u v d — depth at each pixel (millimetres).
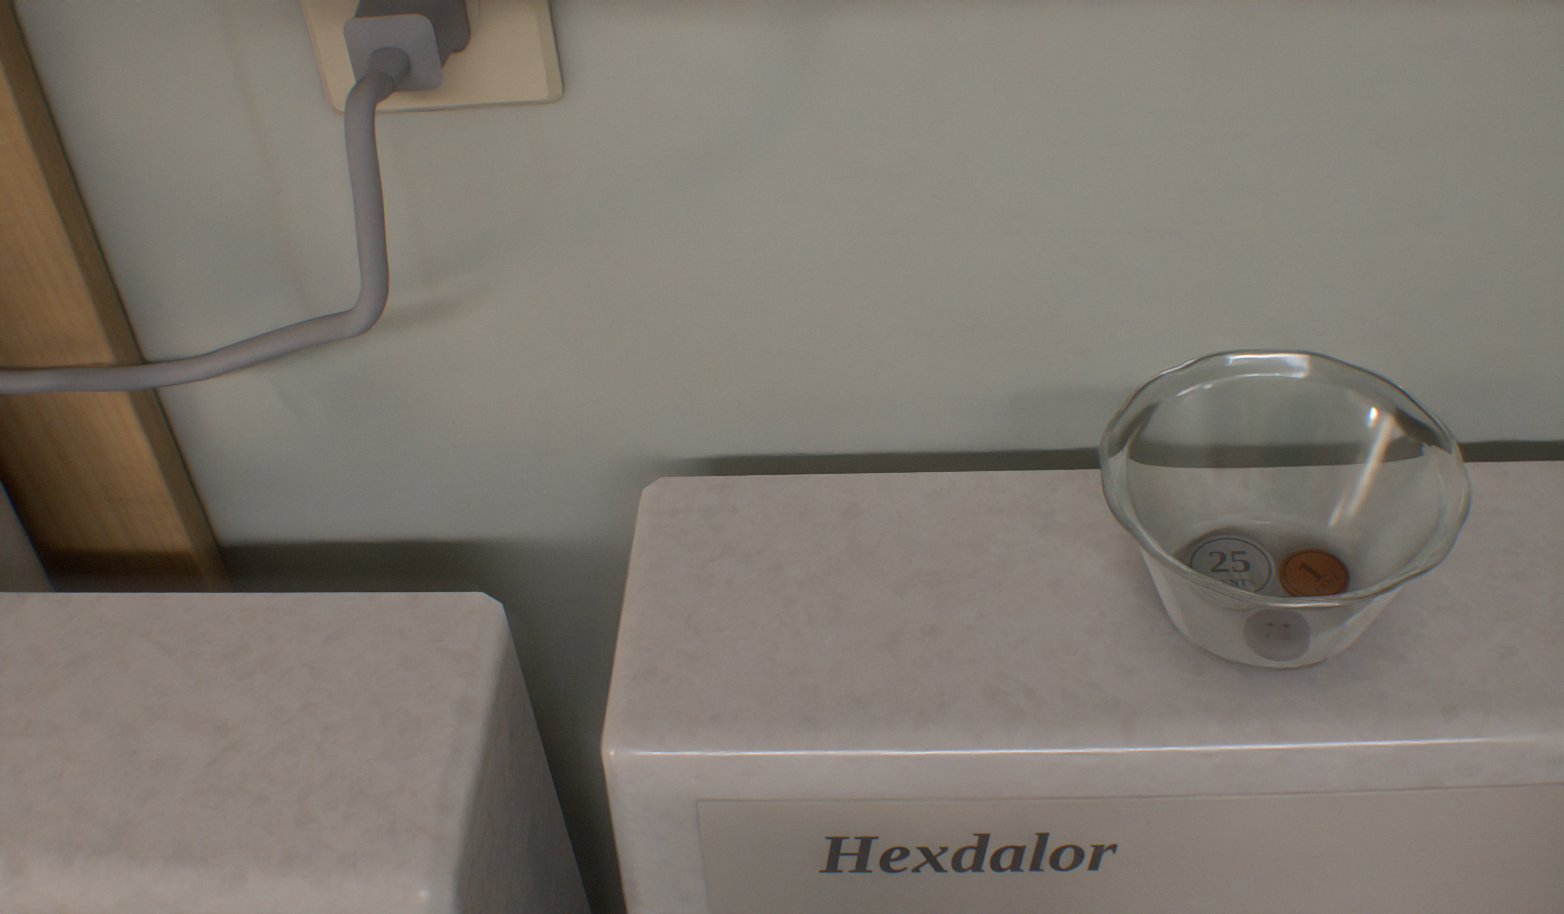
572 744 717
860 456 599
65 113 520
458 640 484
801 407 586
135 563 629
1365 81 488
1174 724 444
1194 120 501
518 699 502
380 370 585
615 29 493
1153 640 464
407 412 597
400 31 451
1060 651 464
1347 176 510
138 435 584
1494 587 467
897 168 519
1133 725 445
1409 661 451
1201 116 500
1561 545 475
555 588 653
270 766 457
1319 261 532
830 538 501
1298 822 449
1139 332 556
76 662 489
